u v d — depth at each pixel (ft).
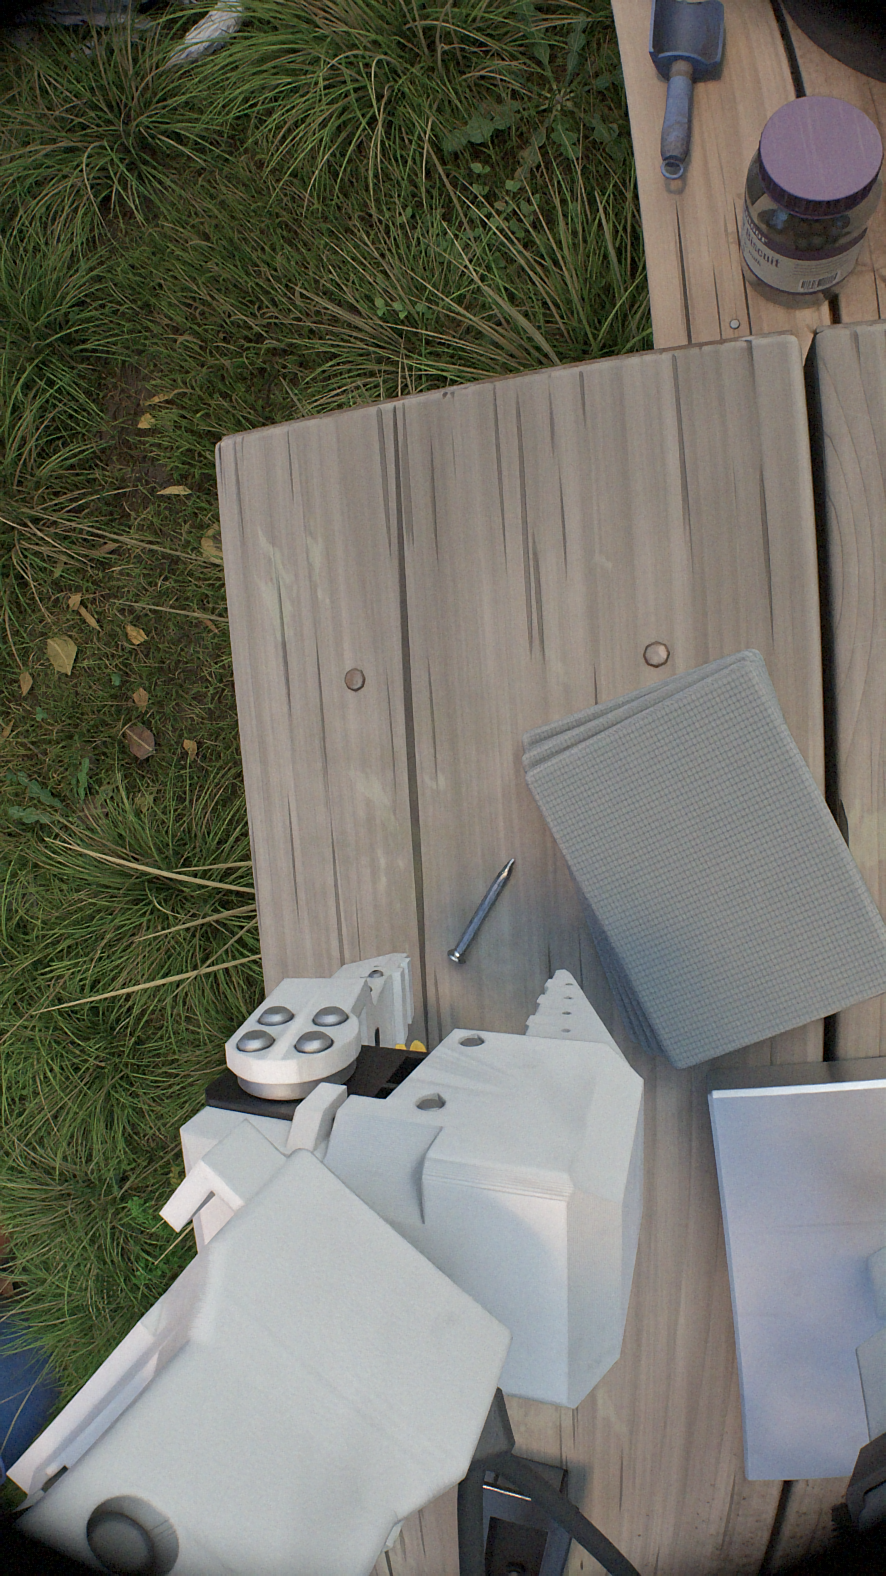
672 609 0.724
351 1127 0.339
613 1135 0.331
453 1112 0.339
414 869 0.842
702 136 1.662
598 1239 0.290
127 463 4.017
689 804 0.649
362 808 0.853
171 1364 0.171
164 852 4.182
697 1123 0.774
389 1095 0.357
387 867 0.852
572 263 2.790
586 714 0.739
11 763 4.198
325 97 3.210
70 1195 4.706
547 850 0.791
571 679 0.762
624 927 0.679
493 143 3.198
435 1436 0.189
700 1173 0.779
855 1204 0.678
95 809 4.292
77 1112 4.304
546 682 0.771
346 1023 0.415
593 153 3.031
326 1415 0.179
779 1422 0.724
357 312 3.503
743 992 0.653
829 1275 0.692
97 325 3.937
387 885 0.855
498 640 0.781
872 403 0.646
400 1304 0.221
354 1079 0.400
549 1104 0.341
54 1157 4.543
